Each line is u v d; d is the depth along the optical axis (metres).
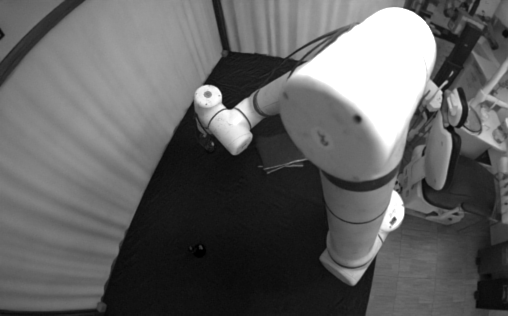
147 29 0.778
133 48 0.731
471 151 1.365
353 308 0.701
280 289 0.767
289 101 0.206
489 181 1.167
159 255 0.843
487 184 1.149
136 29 0.712
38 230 0.425
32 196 0.409
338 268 0.561
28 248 0.378
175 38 0.983
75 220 0.590
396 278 1.447
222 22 1.306
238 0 1.170
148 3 0.722
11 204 0.329
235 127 0.699
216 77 1.402
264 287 0.774
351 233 0.367
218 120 0.701
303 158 1.033
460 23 1.314
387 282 1.442
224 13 1.275
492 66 1.598
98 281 0.707
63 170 0.529
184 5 0.955
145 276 0.790
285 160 1.033
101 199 0.730
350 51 0.174
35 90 0.376
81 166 0.610
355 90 0.149
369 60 0.165
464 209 0.964
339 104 0.157
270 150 1.064
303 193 0.974
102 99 0.651
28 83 0.347
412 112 0.189
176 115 1.182
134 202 0.938
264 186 1.001
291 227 0.898
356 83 0.151
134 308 0.708
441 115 0.958
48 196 0.470
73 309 0.527
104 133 0.704
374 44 0.178
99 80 0.619
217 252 0.854
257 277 0.797
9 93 0.296
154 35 0.829
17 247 0.335
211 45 1.340
